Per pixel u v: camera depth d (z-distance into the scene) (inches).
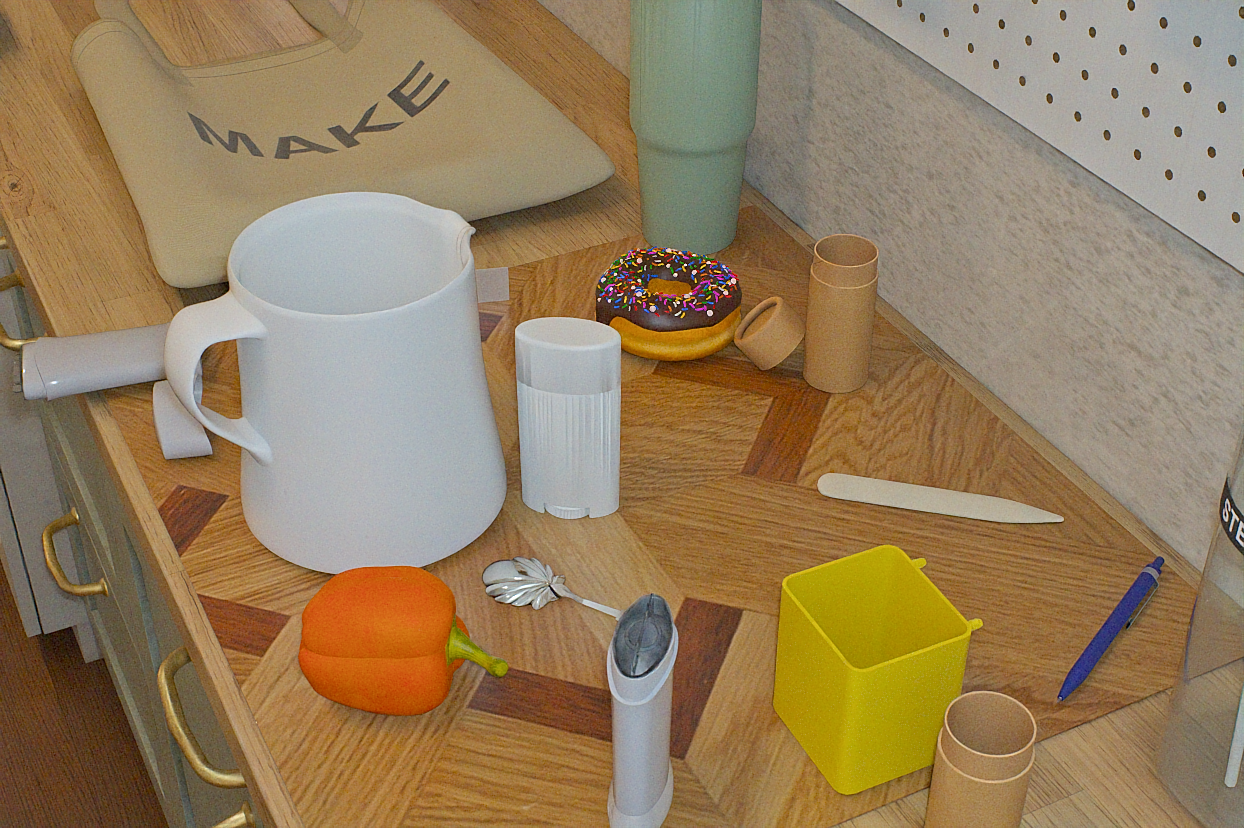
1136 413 41.52
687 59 47.65
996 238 44.68
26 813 81.39
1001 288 45.07
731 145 49.57
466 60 57.21
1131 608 39.16
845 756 34.47
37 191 55.03
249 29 64.82
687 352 46.65
